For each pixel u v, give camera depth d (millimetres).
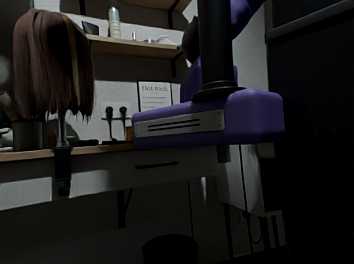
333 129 342
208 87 363
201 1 377
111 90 1239
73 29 746
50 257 1095
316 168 357
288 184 382
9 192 735
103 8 1255
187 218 1361
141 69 1312
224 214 1459
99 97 1213
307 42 362
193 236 1368
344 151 335
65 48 752
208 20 368
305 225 370
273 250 1565
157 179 913
